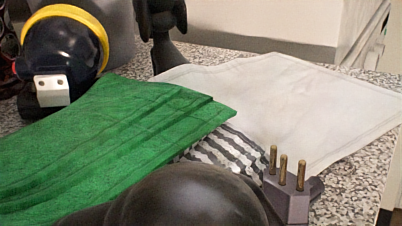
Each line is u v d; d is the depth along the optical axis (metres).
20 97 0.369
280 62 0.479
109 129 0.270
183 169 0.114
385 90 0.402
